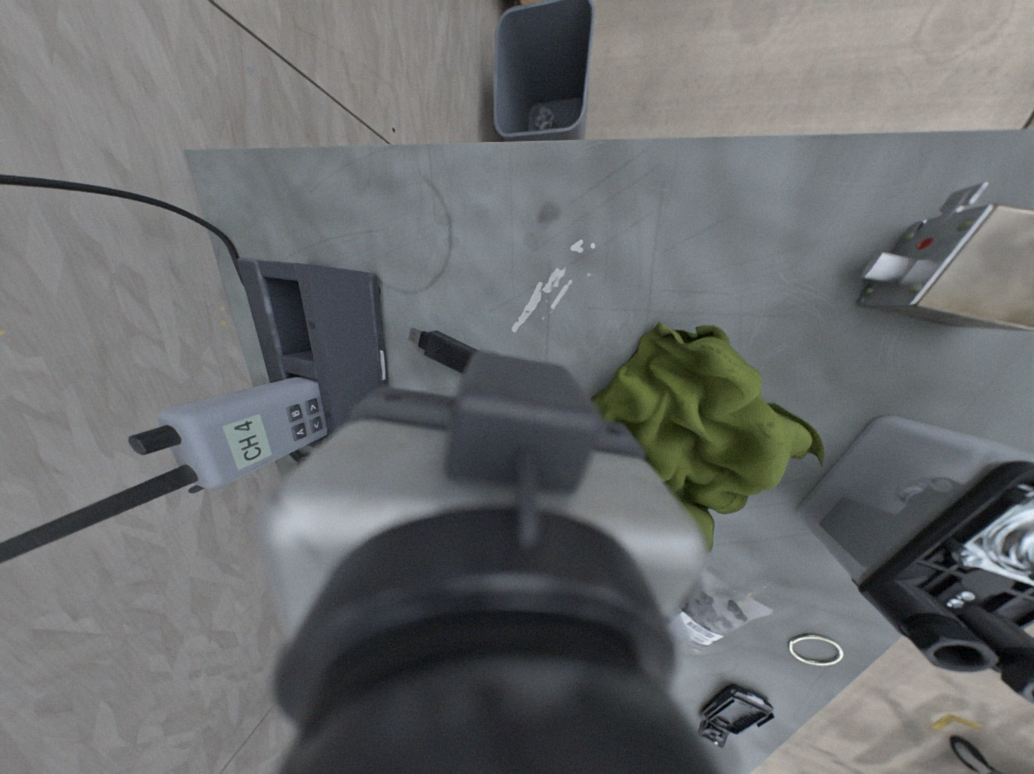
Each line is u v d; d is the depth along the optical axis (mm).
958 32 604
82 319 209
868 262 142
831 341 157
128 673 271
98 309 215
